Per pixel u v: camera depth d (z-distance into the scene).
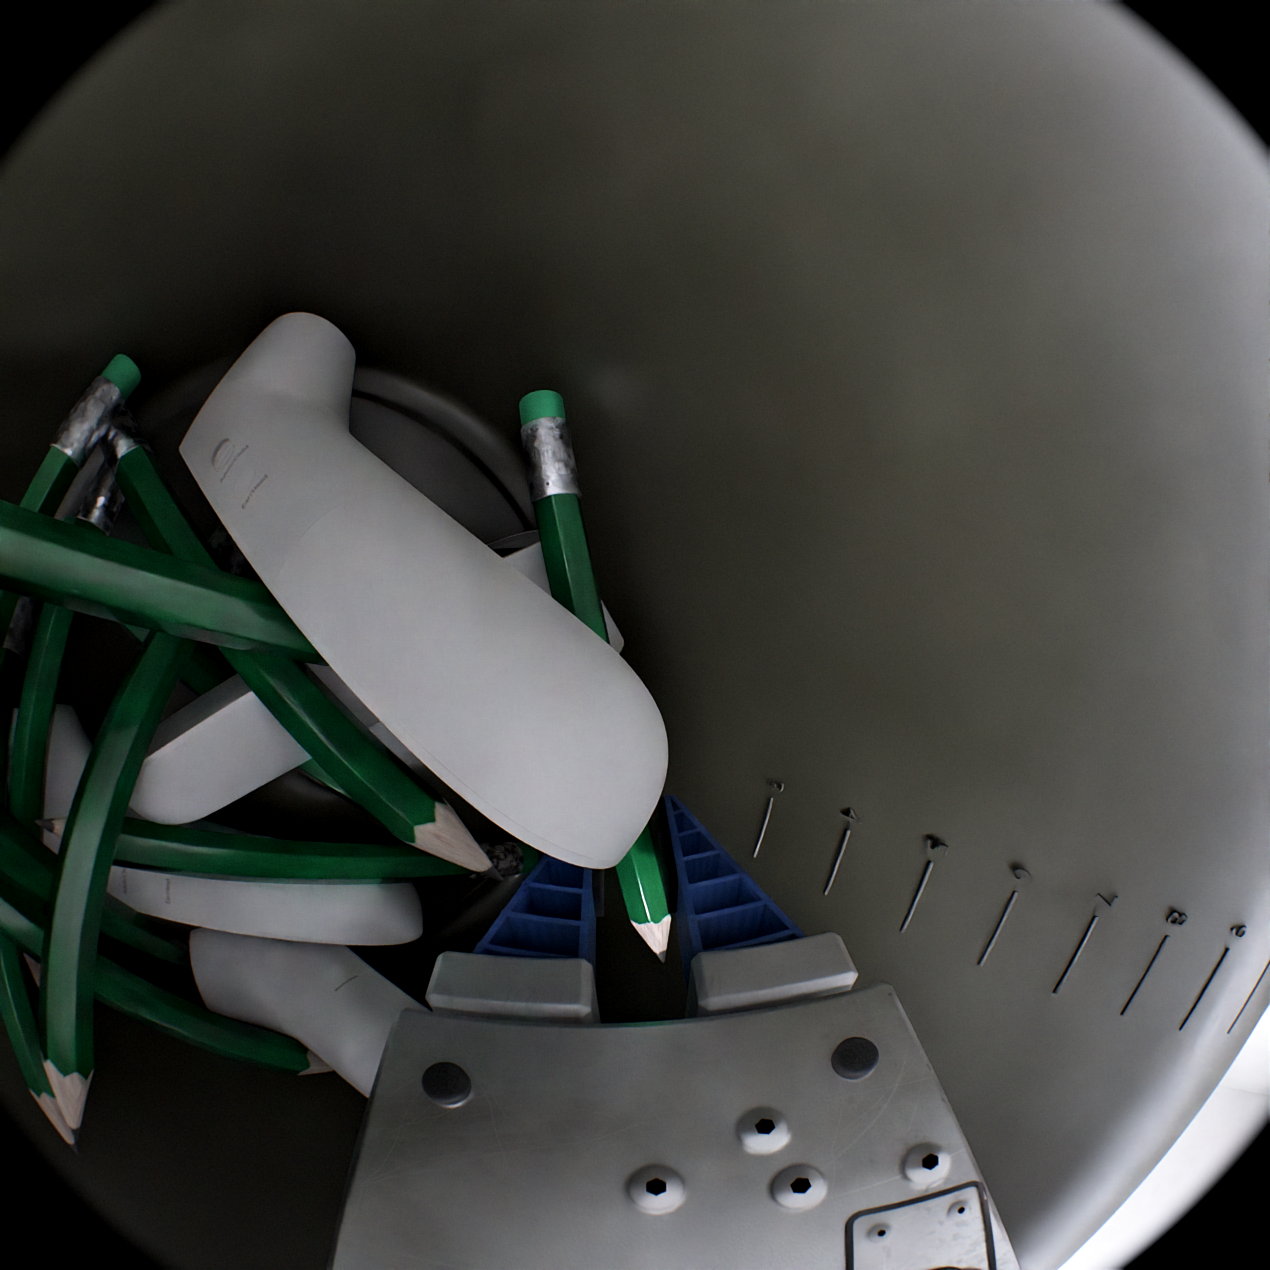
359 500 0.060
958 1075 0.055
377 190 0.054
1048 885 0.060
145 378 0.069
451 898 0.149
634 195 0.055
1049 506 0.054
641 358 0.089
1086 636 0.056
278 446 0.063
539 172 0.053
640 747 0.053
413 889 0.122
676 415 0.097
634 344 0.087
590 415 0.112
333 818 0.124
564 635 0.056
